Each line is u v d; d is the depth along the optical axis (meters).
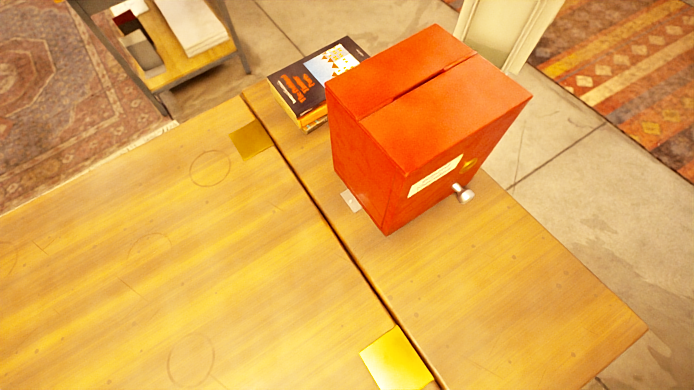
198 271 0.459
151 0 2.080
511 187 1.436
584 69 1.699
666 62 1.666
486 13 0.772
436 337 0.389
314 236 0.466
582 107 1.594
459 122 0.298
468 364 0.373
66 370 0.415
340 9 2.152
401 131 0.300
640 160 1.433
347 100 0.325
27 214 0.535
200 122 0.592
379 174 0.338
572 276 0.405
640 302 1.176
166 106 1.894
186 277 0.457
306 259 0.451
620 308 0.383
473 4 0.785
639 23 1.813
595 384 1.077
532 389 0.355
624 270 1.231
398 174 0.296
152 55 1.706
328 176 0.509
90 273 0.475
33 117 1.962
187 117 1.836
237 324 0.420
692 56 1.667
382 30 2.011
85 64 2.151
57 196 0.546
